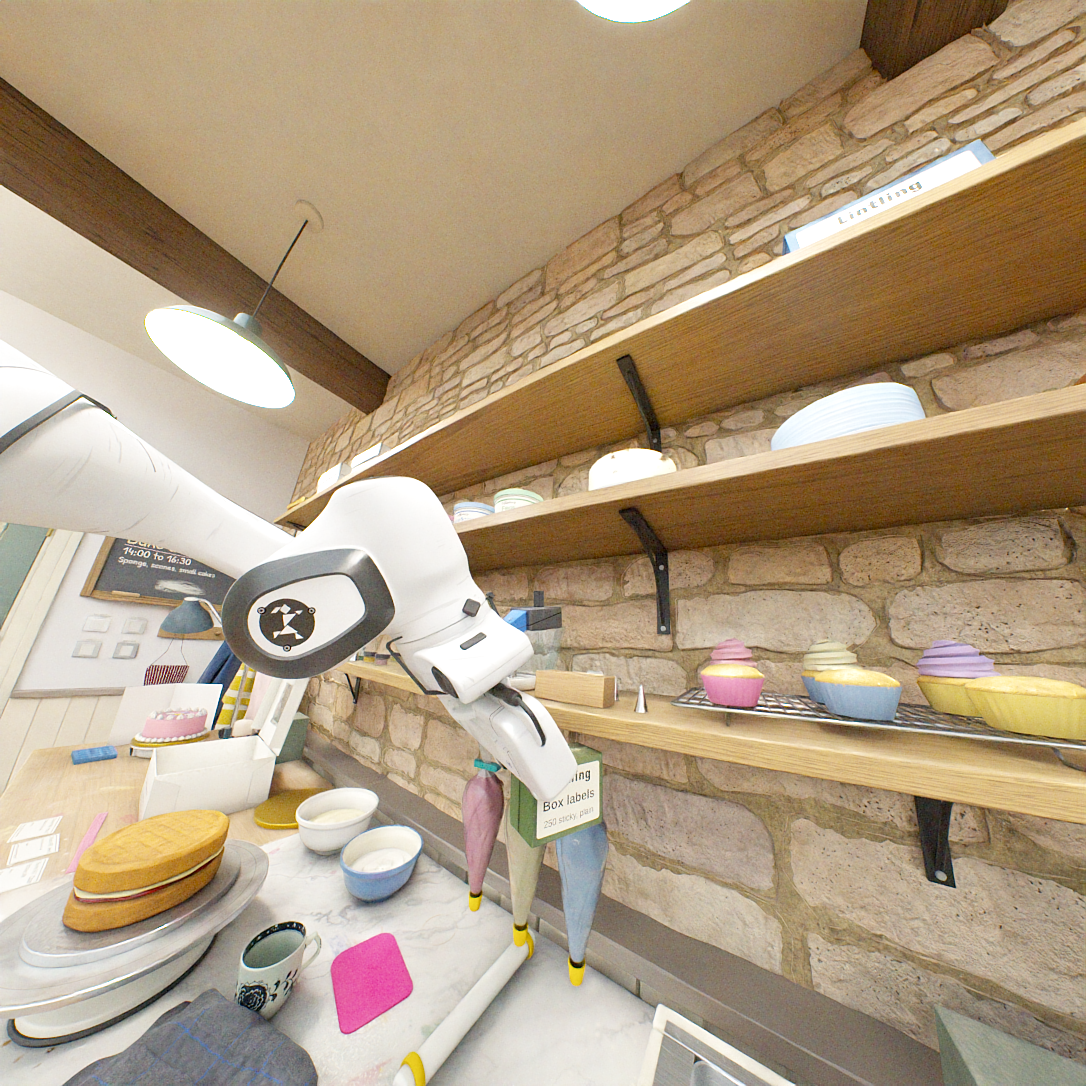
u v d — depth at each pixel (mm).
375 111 805
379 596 210
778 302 400
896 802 356
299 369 1494
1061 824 282
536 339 1060
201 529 246
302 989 351
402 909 488
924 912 315
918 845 337
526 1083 284
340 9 646
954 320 390
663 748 303
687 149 850
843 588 446
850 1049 286
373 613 205
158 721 919
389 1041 310
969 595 364
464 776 739
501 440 760
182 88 755
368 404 1740
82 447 171
